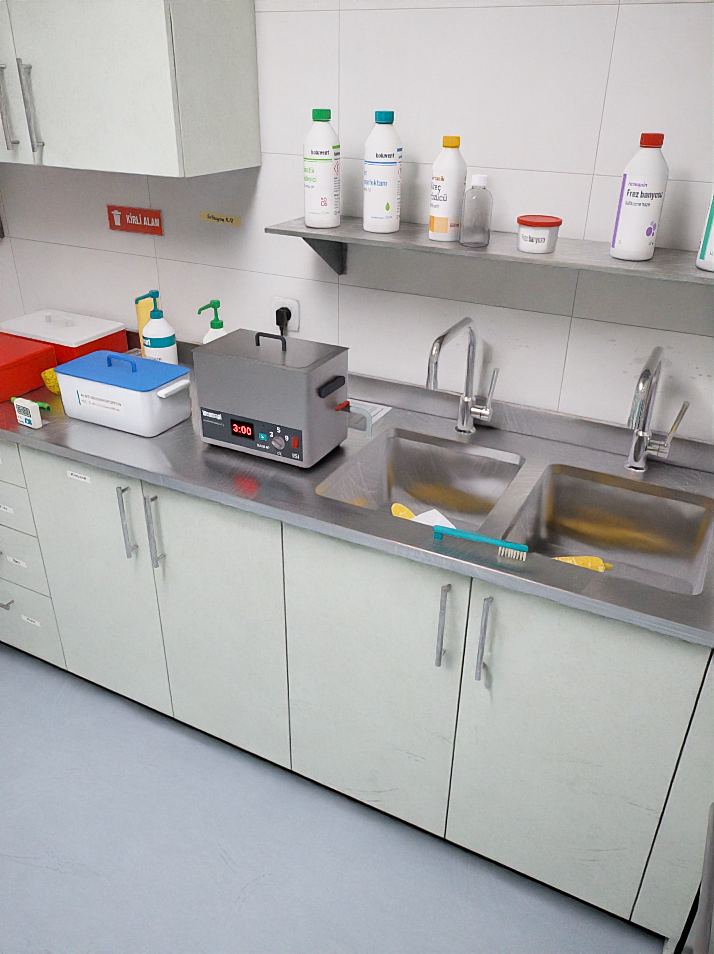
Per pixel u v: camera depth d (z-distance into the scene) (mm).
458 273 1781
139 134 1646
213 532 1687
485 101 1596
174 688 2018
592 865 1579
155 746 2119
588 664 1371
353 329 1976
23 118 1775
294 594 1650
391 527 1465
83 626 2096
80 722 2193
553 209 1624
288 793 1988
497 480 1819
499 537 1439
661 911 1543
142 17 1526
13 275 2481
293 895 1741
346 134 1765
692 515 1635
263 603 1710
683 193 1500
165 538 1773
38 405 1951
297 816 1927
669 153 1482
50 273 2399
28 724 2184
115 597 1967
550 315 1723
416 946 1644
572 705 1427
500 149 1623
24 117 1773
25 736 2144
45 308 2476
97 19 1575
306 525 1507
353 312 1955
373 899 1736
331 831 1890
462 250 1506
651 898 1541
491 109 1598
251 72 1779
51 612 2143
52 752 2096
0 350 2048
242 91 1766
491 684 1498
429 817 1756
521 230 1486
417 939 1657
